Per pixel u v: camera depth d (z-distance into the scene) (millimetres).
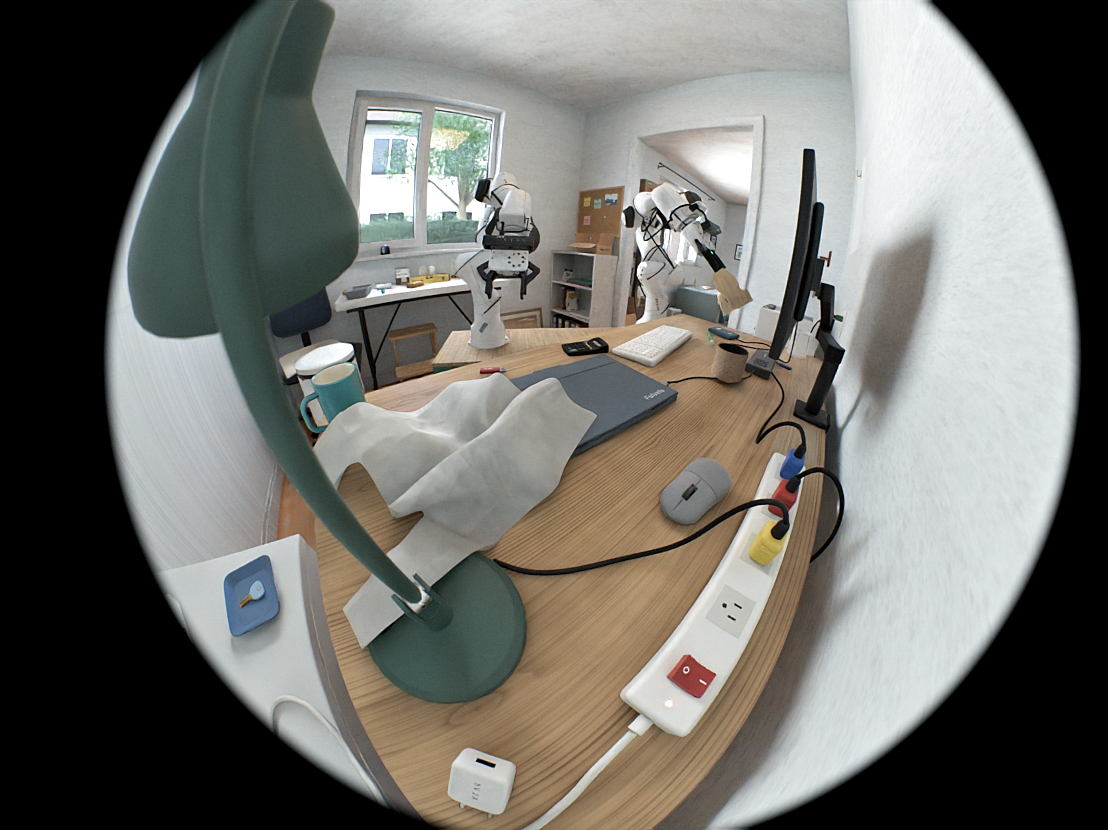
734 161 2692
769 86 969
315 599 143
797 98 889
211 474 252
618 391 485
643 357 656
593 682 111
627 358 682
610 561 212
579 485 307
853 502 229
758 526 214
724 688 95
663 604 174
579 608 171
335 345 913
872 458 231
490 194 810
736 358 551
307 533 580
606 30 887
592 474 326
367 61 705
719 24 666
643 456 362
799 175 1102
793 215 1217
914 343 198
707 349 813
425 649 100
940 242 136
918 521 90
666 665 106
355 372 310
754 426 438
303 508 665
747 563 178
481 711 76
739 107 1175
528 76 1409
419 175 1448
